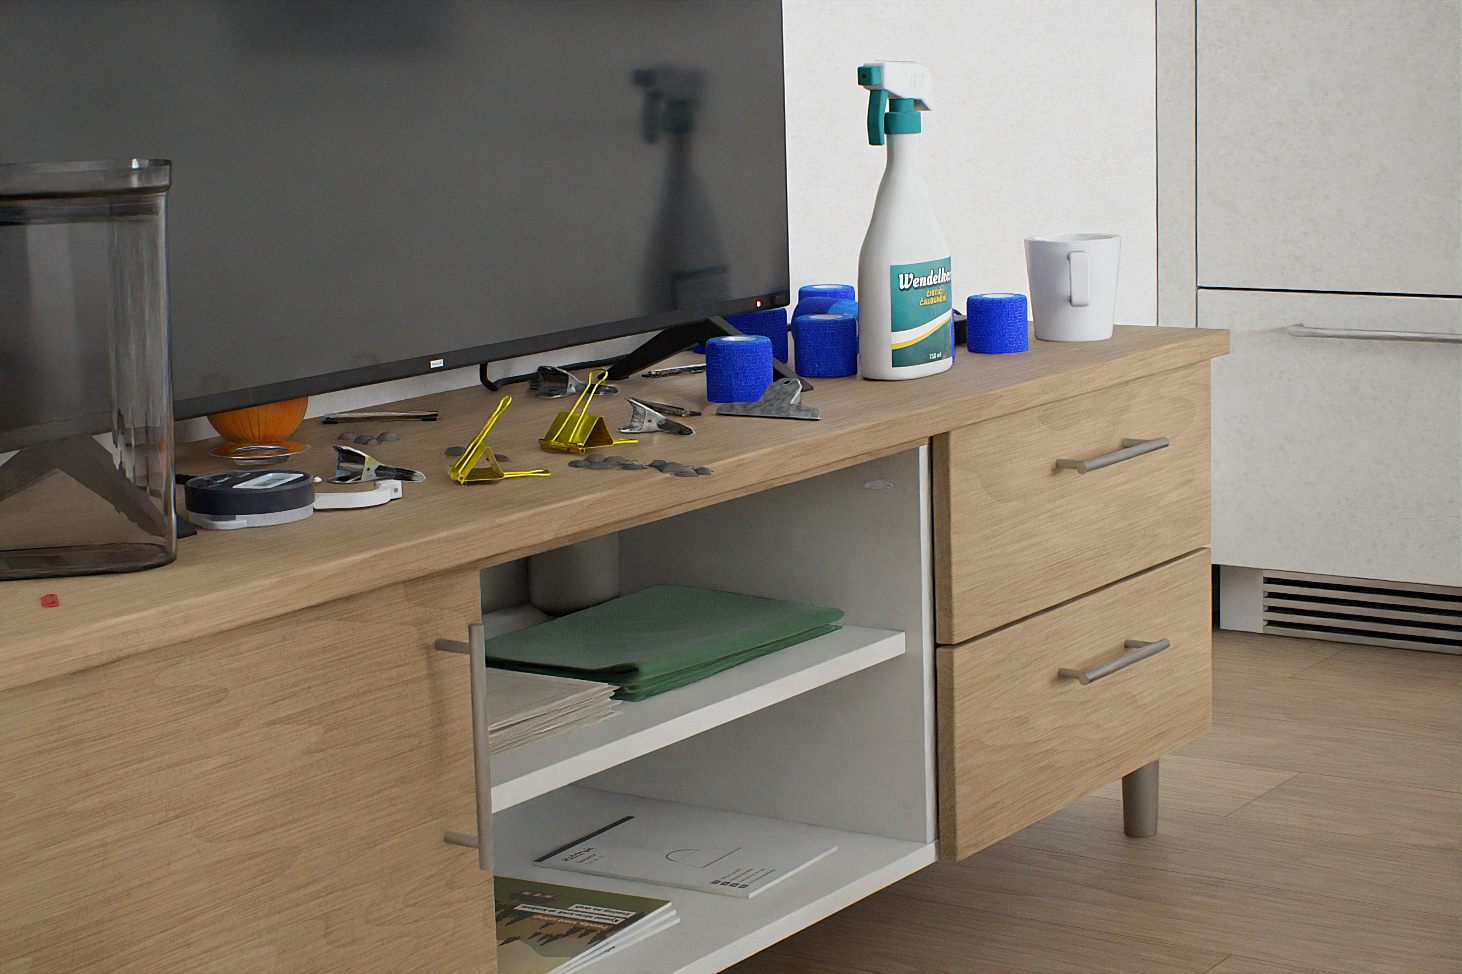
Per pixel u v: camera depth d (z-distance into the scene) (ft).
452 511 6.160
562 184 7.414
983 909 8.562
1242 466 11.730
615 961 7.028
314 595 5.599
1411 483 11.323
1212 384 11.750
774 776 8.181
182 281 6.326
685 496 6.608
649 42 7.679
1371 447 11.396
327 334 6.723
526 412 7.620
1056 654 8.305
